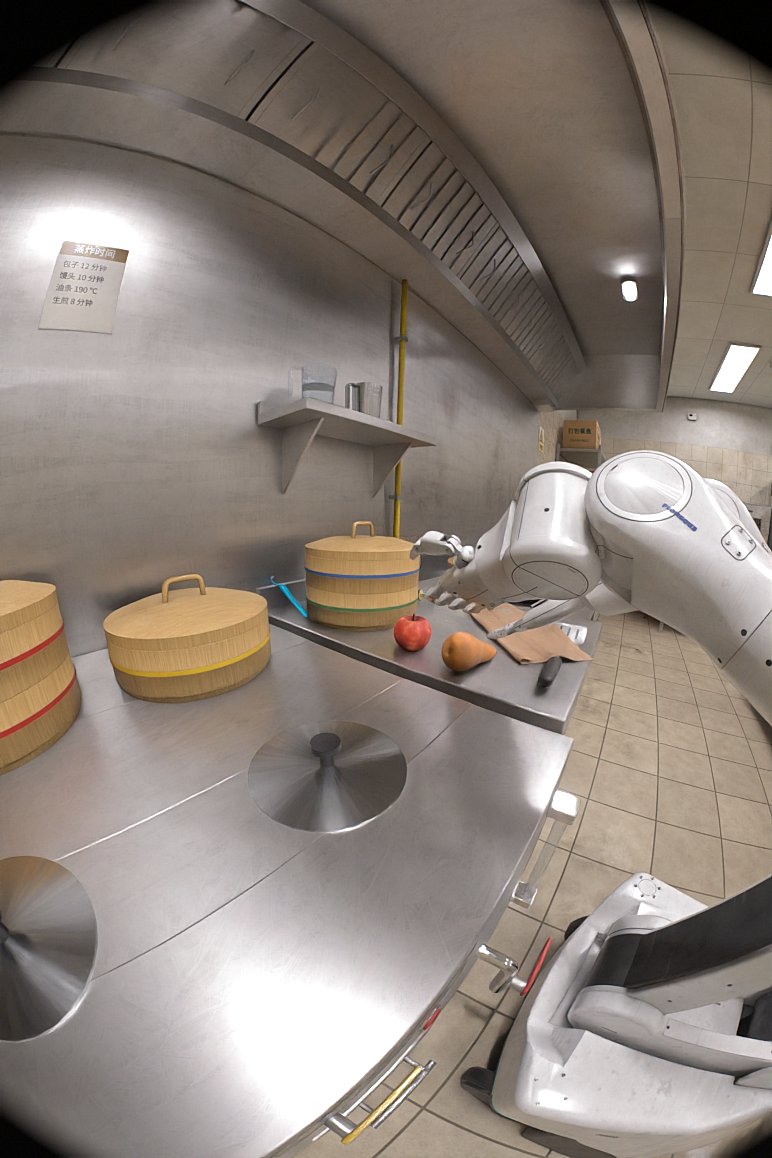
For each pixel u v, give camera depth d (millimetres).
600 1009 236
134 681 401
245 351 669
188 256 469
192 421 625
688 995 175
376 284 916
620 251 942
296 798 286
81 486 477
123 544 570
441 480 1472
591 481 212
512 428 2056
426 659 613
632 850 885
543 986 355
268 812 267
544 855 932
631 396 2028
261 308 658
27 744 245
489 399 1723
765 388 1990
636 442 3486
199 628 424
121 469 533
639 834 945
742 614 137
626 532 184
